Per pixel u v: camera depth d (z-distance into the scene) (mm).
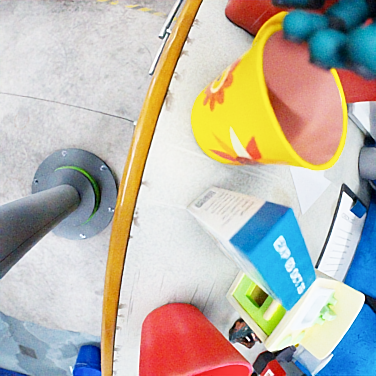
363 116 257
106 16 778
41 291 873
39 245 856
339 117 93
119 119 941
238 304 175
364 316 269
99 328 1047
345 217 283
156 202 156
